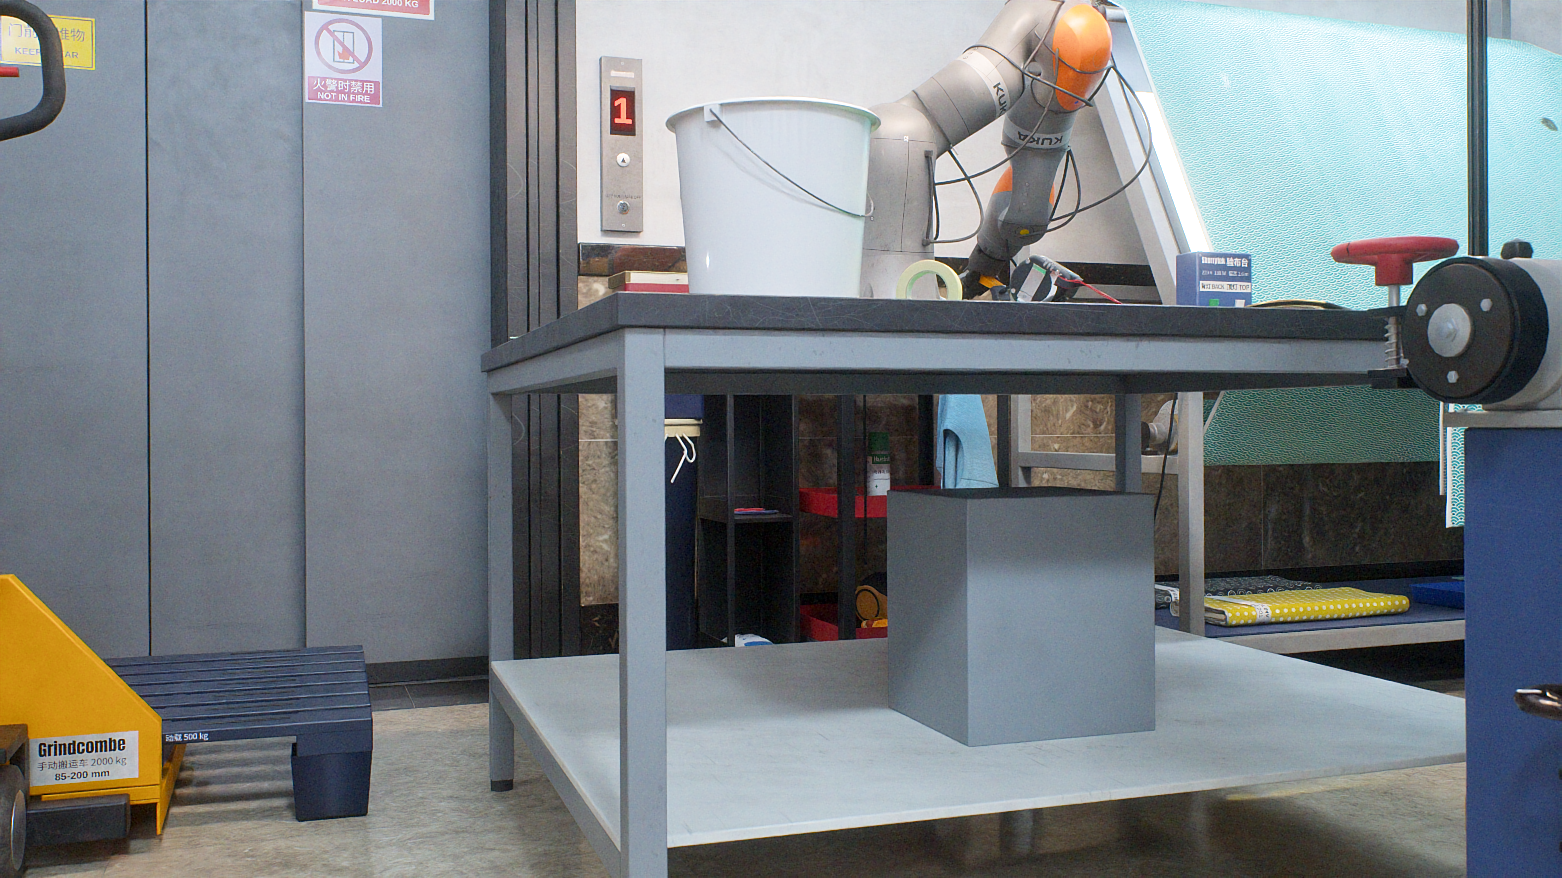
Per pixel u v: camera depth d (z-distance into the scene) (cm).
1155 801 233.0
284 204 336.4
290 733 222.7
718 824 142.0
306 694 246.5
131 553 324.5
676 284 313.7
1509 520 115.7
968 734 175.0
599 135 333.5
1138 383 277.5
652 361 133.6
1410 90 358.1
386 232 340.8
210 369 330.5
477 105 348.6
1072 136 379.4
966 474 301.0
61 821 197.5
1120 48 330.0
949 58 366.4
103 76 322.6
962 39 367.7
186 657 287.0
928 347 143.0
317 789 224.4
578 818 158.8
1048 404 374.4
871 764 166.6
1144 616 183.2
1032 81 265.7
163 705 238.9
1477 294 110.0
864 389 263.8
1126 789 155.0
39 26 179.2
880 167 241.9
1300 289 309.5
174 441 327.8
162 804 211.5
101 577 322.3
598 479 331.3
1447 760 169.6
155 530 326.3
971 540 175.1
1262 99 337.3
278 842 213.1
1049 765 165.5
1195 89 331.2
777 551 333.8
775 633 334.9
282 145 336.3
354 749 225.9
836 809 147.2
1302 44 352.5
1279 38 351.2
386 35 340.9
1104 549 181.3
